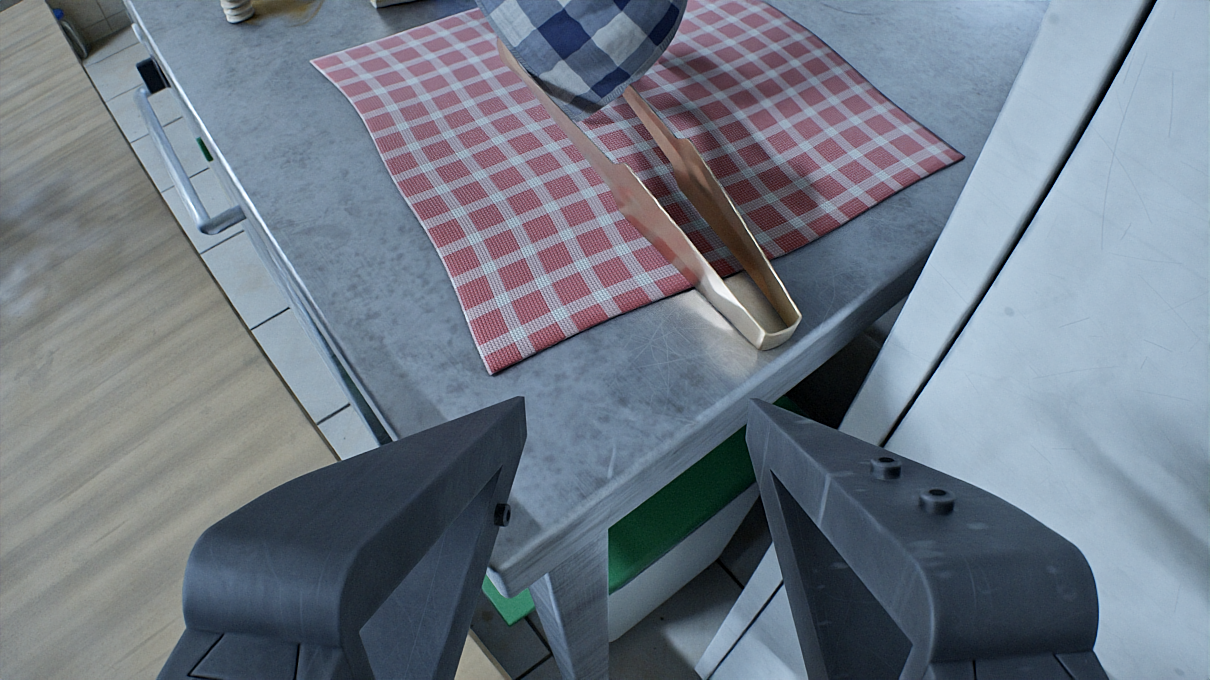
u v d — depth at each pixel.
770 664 0.691
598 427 0.268
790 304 0.283
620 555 0.688
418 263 0.318
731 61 0.405
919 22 0.436
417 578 0.113
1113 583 0.259
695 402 0.273
